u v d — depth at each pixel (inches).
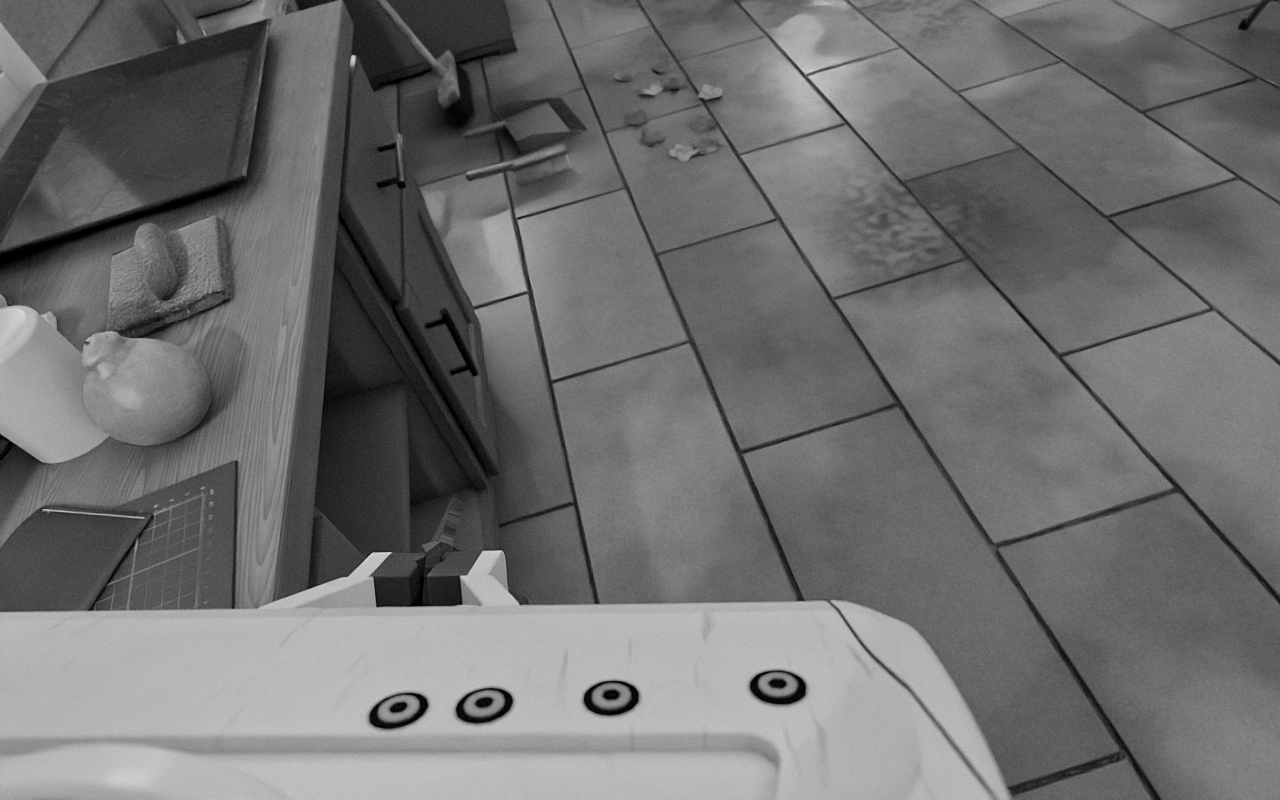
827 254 61.70
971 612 40.45
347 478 34.69
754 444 50.28
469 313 53.85
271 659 4.46
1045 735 35.99
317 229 25.09
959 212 62.35
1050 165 64.37
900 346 53.77
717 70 86.00
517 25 104.81
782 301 58.94
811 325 56.67
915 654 4.08
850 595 42.23
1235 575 39.37
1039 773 35.00
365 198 33.90
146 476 18.54
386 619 4.90
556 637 4.60
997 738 36.25
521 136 83.39
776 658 4.28
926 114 72.76
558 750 3.69
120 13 51.69
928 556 42.96
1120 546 41.43
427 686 4.12
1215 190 58.84
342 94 33.84
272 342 21.23
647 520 47.78
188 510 17.41
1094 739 35.53
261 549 16.42
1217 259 54.07
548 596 45.42
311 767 3.64
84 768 2.74
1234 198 57.89
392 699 3.98
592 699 3.93
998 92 73.14
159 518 17.40
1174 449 44.75
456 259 70.22
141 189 28.68
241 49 36.79
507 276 67.15
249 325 21.96
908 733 3.27
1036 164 64.78
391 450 35.37
